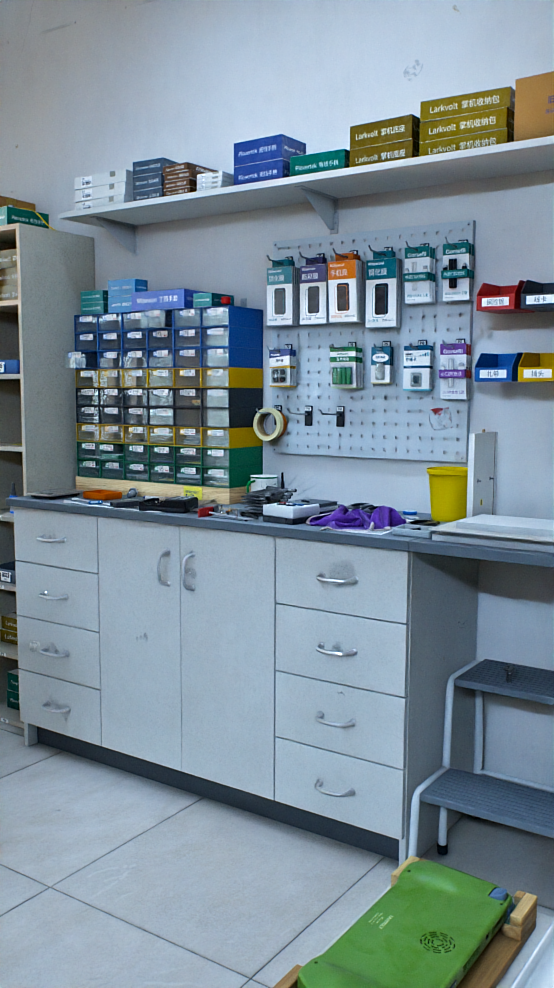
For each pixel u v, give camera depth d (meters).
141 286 2.985
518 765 2.526
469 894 0.742
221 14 2.853
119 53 3.106
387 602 2.189
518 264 2.393
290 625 2.360
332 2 2.629
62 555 2.832
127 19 3.072
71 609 2.832
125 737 2.749
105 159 3.189
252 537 2.403
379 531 2.259
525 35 2.327
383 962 0.655
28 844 2.386
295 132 2.741
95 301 3.050
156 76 3.024
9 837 2.423
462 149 2.258
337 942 0.678
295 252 2.753
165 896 2.144
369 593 2.216
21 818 2.531
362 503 2.665
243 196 2.656
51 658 2.907
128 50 3.082
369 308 2.581
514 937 0.726
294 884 2.198
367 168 2.351
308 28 2.682
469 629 2.501
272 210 2.814
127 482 3.014
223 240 2.931
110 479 3.058
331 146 2.676
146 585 2.639
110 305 3.021
